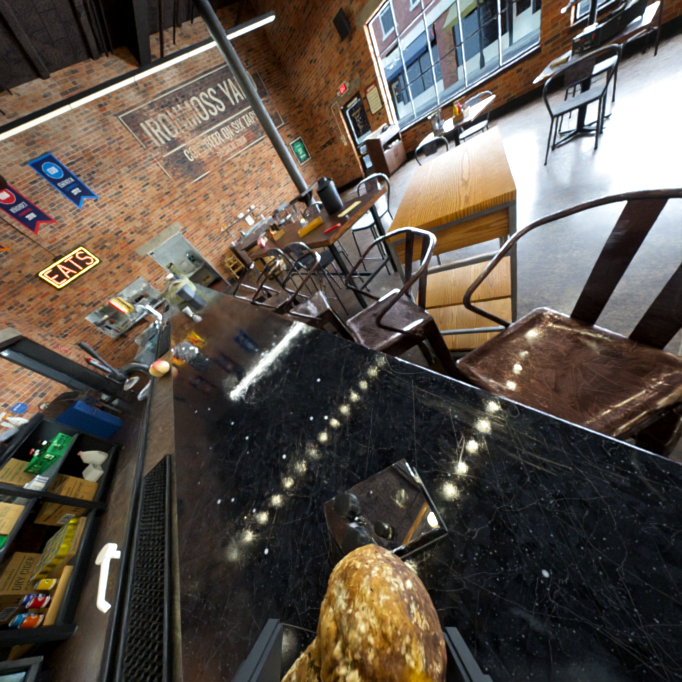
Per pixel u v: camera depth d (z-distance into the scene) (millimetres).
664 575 157
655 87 2498
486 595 189
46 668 1523
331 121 7573
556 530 193
